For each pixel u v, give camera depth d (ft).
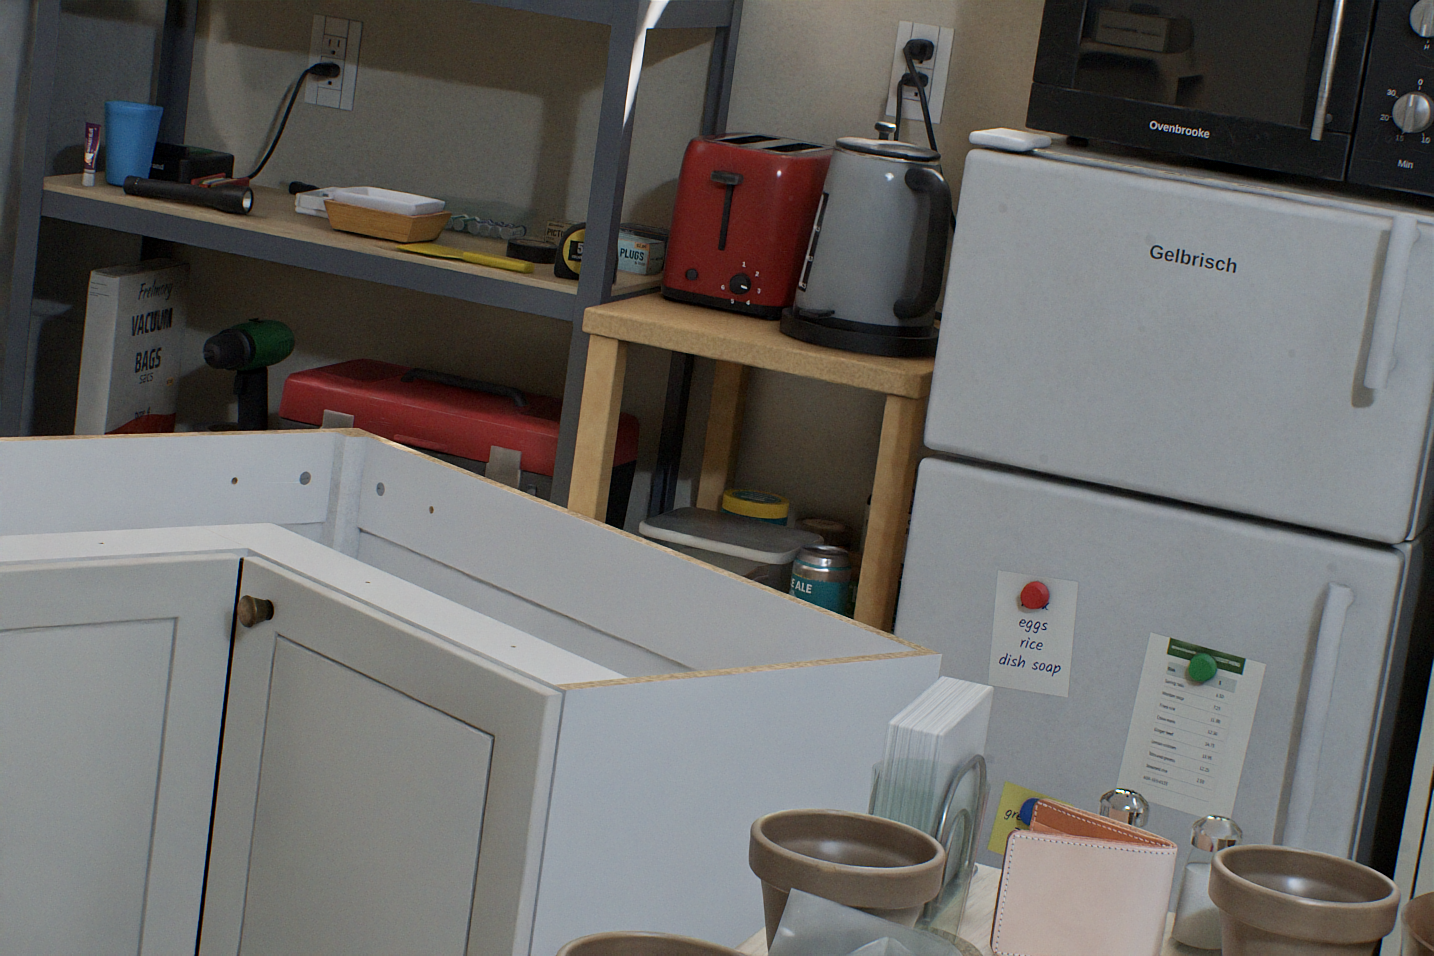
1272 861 6.800
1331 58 10.838
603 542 10.905
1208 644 10.996
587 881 9.114
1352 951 6.526
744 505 13.268
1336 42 10.829
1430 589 11.541
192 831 10.008
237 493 11.619
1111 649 11.120
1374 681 10.824
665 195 13.586
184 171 13.650
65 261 14.650
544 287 12.606
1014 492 11.168
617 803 9.120
